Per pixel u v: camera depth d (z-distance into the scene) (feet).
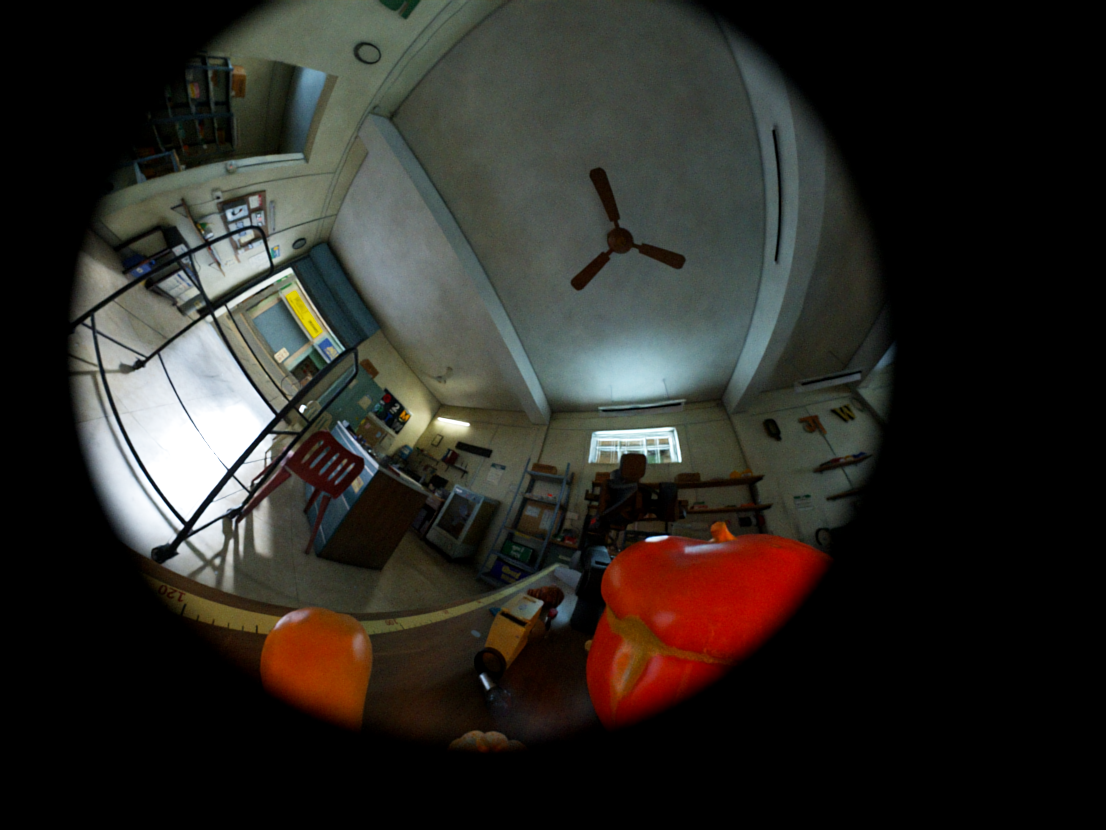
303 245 7.831
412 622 0.214
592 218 4.294
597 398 8.778
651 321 5.229
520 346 8.640
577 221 4.571
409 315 11.026
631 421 7.565
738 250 2.174
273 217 4.132
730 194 1.555
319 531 2.039
